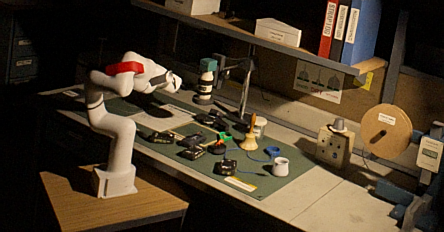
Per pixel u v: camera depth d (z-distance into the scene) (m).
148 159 2.094
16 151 3.638
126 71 1.863
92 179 1.978
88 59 3.718
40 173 2.002
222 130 2.446
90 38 4.738
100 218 1.798
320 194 2.040
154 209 1.908
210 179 1.999
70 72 4.235
